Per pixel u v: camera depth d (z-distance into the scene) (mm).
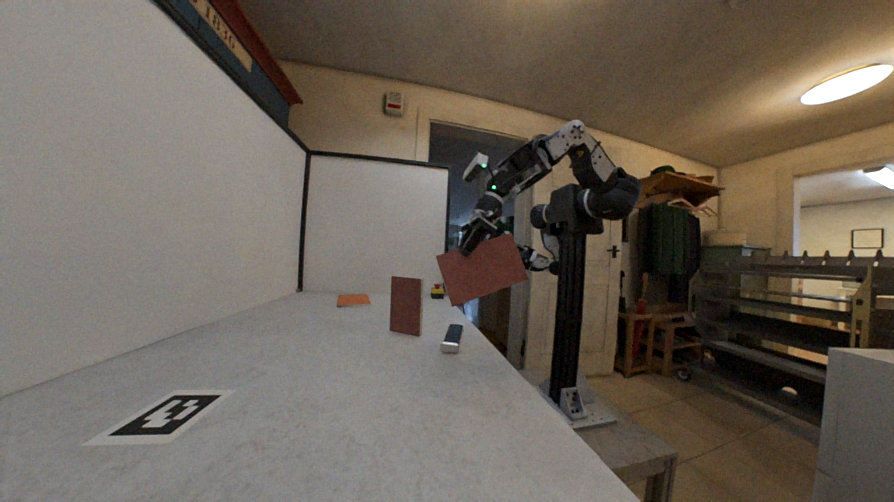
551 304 1510
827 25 786
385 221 1183
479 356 484
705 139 1712
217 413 257
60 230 284
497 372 415
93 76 305
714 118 1447
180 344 425
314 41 1086
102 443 197
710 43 938
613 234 1561
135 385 288
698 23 861
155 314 421
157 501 156
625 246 1830
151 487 166
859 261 948
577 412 587
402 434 255
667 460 457
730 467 794
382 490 186
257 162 721
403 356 467
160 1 372
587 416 573
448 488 191
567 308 626
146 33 367
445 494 186
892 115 1194
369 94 1325
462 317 796
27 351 256
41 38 251
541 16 918
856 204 2732
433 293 1104
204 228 533
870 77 916
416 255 1218
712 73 1095
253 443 221
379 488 188
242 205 666
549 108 1555
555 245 761
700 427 1019
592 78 1239
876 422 395
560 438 253
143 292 398
